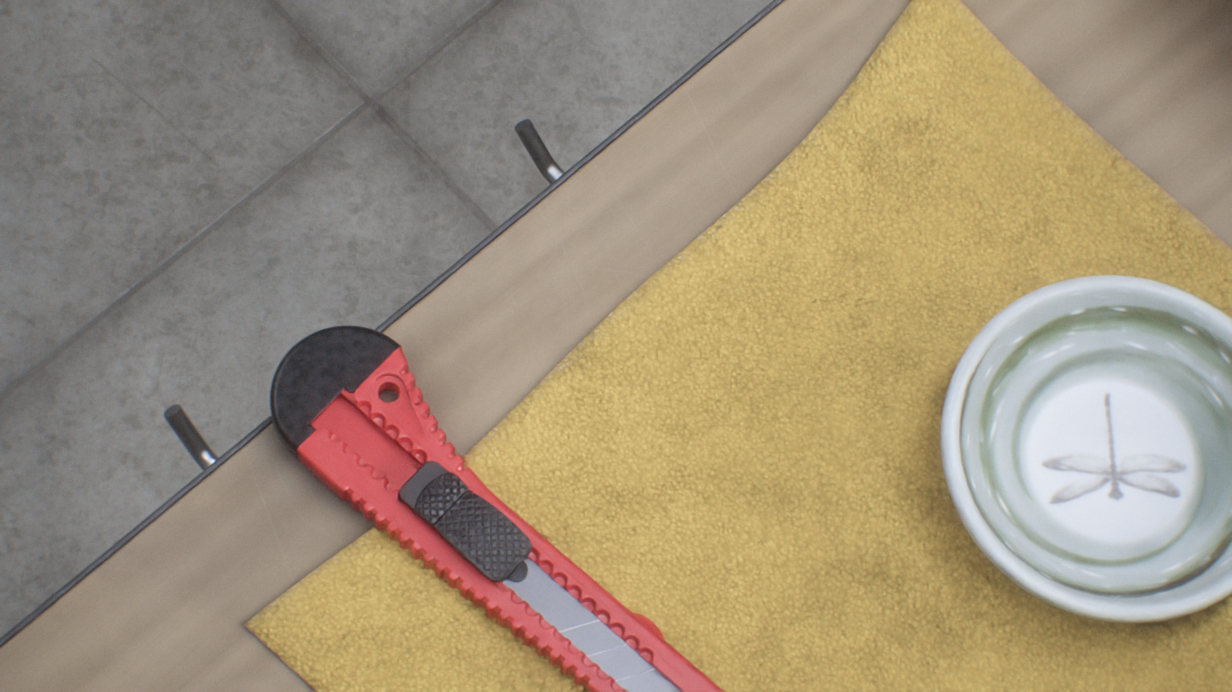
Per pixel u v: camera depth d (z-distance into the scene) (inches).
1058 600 33.40
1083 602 33.39
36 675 33.43
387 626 33.78
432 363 34.89
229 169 73.94
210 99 74.53
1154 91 36.57
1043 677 34.04
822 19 36.64
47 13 75.04
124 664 33.52
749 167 35.94
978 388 34.41
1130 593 33.82
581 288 35.31
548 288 35.28
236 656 33.62
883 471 34.74
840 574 34.30
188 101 74.48
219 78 74.73
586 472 34.51
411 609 33.86
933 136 36.14
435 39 75.41
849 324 35.31
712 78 36.29
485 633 33.83
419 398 34.46
